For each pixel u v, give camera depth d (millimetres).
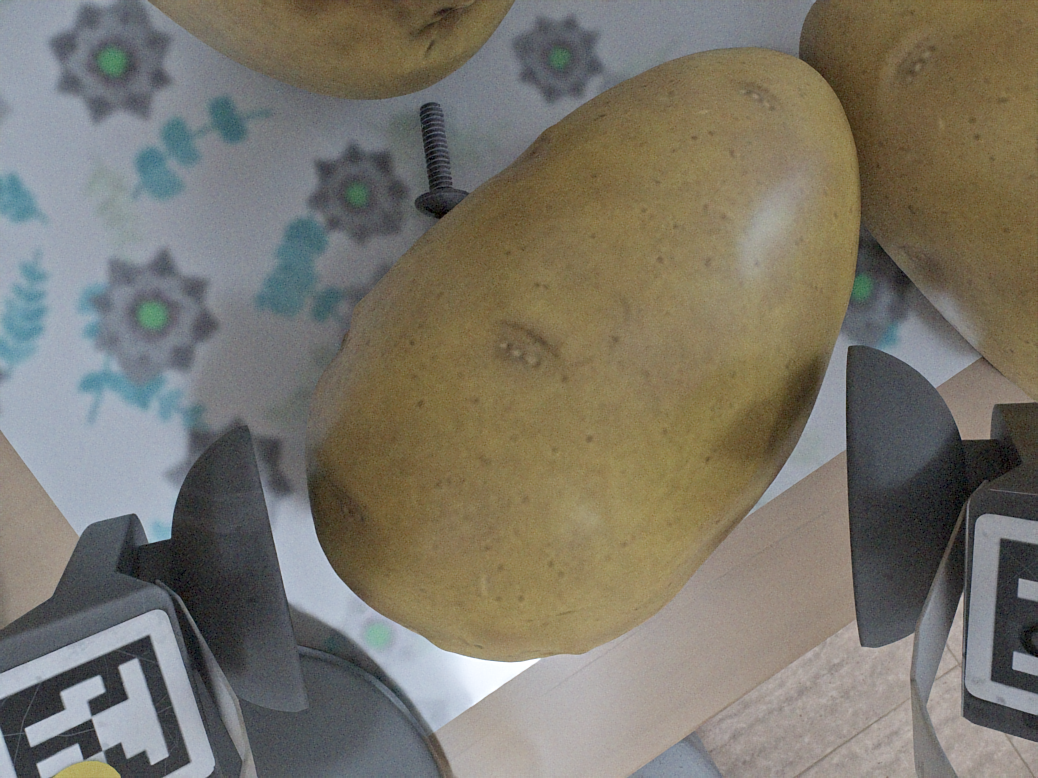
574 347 100
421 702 169
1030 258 121
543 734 172
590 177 109
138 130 162
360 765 153
